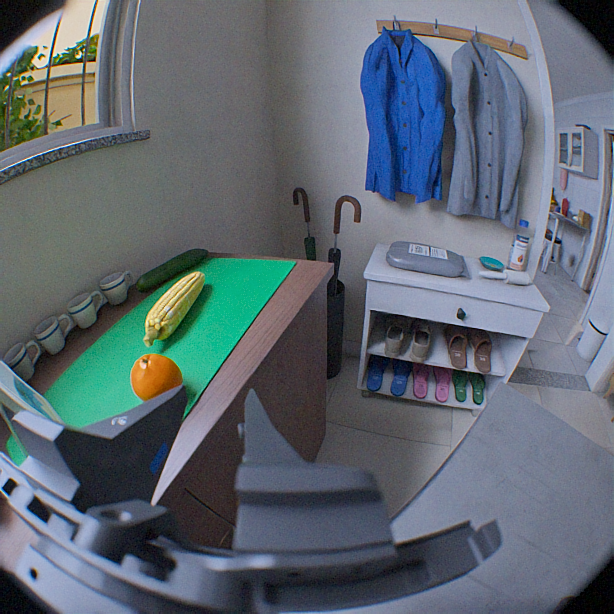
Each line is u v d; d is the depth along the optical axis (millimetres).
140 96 392
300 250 1243
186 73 475
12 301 258
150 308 429
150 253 580
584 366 1037
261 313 400
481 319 739
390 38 517
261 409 98
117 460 62
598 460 90
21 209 241
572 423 760
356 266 1176
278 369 395
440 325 1122
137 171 477
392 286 818
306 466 50
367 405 1157
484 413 184
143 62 342
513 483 121
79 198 360
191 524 218
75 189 344
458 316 736
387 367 1222
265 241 1105
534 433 150
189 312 410
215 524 266
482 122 582
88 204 385
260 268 537
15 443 155
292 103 871
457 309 761
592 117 905
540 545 65
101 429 65
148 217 548
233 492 308
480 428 173
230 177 802
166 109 479
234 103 700
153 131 474
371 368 1194
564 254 2358
